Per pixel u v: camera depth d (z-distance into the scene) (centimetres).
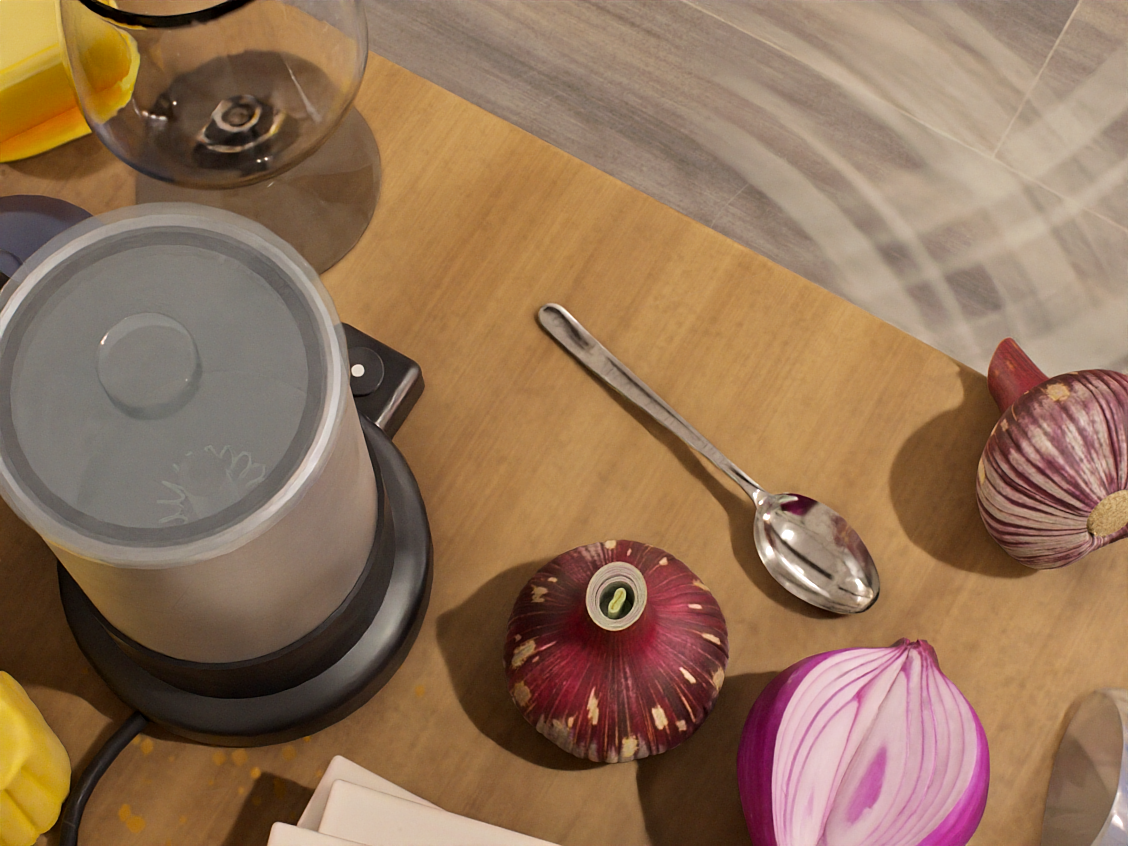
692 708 62.5
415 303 70.4
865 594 66.3
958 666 66.2
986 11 176.6
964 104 173.6
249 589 54.8
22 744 61.1
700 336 69.9
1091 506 62.8
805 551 67.2
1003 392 67.2
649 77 174.6
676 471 68.4
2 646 66.6
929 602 66.9
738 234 169.8
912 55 175.2
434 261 70.9
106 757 64.4
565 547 67.6
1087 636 66.4
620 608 60.1
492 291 70.5
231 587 54.1
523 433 68.8
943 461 68.4
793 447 68.6
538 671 62.3
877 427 68.8
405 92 73.0
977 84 174.2
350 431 54.8
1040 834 64.4
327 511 54.7
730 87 174.2
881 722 61.5
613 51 175.4
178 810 64.8
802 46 175.5
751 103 173.7
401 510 65.5
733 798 64.9
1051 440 62.3
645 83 174.4
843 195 170.9
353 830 59.9
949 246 169.3
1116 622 66.6
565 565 63.3
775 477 68.3
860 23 176.2
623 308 70.3
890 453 68.5
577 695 61.8
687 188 171.2
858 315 70.1
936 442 68.6
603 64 175.0
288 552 54.1
